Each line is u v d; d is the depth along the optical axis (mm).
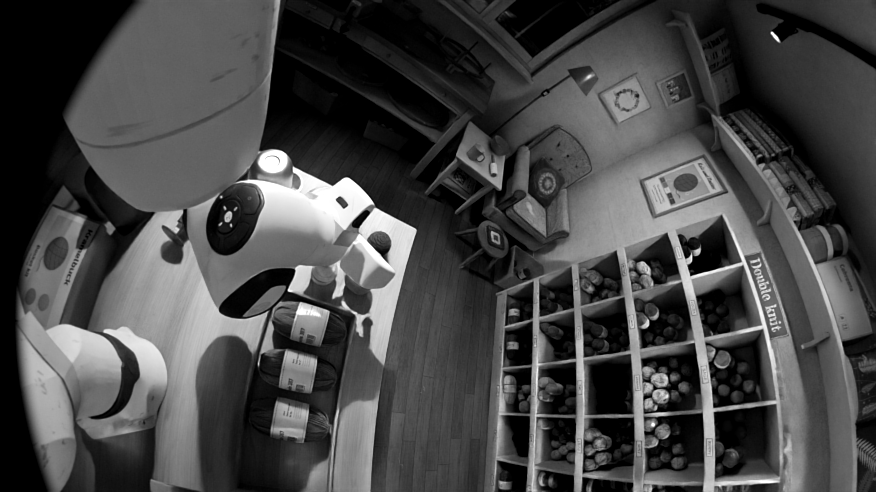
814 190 653
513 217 1827
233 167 74
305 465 356
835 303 553
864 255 525
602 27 966
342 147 1233
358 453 447
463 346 1694
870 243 459
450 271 1745
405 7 775
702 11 624
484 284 1973
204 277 161
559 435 1506
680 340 1276
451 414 1500
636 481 916
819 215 671
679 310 1326
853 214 530
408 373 1356
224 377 285
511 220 1861
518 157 1740
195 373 242
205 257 155
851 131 324
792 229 741
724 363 856
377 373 528
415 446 1271
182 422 203
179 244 224
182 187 52
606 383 1394
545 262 2272
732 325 1076
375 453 1097
